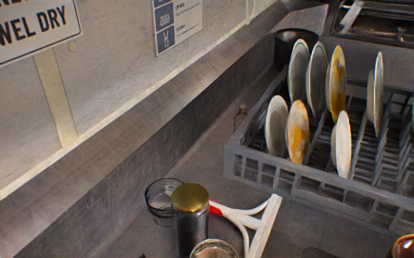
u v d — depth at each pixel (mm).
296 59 978
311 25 1552
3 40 440
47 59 507
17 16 447
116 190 656
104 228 658
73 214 566
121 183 664
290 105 1004
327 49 1491
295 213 737
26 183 534
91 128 638
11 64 464
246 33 1146
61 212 543
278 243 674
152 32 720
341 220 724
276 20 1324
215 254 587
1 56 444
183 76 861
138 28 676
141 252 654
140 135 698
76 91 579
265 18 1278
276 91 1052
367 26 2107
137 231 693
